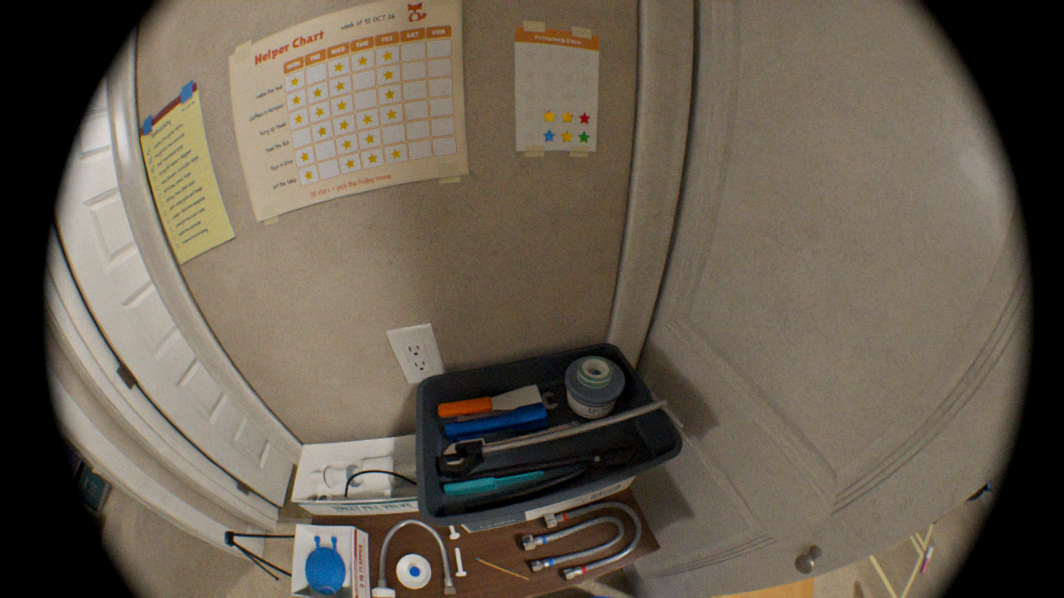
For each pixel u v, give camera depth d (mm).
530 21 197
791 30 118
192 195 158
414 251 318
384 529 367
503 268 367
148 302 355
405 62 193
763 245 265
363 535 336
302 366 351
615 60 242
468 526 359
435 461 332
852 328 168
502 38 204
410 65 196
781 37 133
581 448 368
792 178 203
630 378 415
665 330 483
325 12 125
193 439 472
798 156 187
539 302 415
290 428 415
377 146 235
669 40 222
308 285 291
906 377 108
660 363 511
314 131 199
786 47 136
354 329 349
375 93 202
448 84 221
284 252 257
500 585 311
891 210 108
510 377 440
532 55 222
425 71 205
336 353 360
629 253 389
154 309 384
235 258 230
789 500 229
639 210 352
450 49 198
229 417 708
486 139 268
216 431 609
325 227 263
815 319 212
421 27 174
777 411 272
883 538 84
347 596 245
